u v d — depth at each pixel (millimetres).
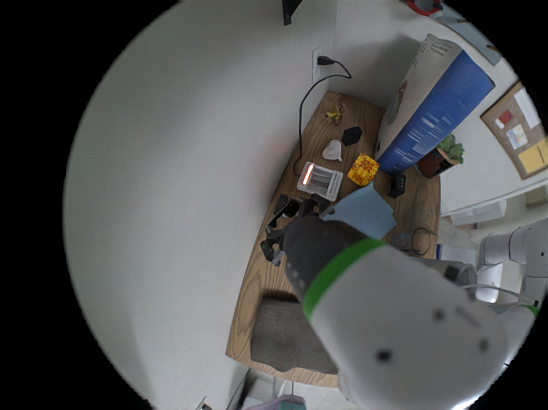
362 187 387
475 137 320
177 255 121
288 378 282
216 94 98
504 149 213
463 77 64
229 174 186
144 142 51
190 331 141
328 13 132
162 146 70
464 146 410
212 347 214
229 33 52
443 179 721
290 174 416
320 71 331
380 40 212
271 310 308
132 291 52
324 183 396
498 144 230
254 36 78
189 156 106
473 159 424
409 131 235
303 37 150
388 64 295
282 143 331
